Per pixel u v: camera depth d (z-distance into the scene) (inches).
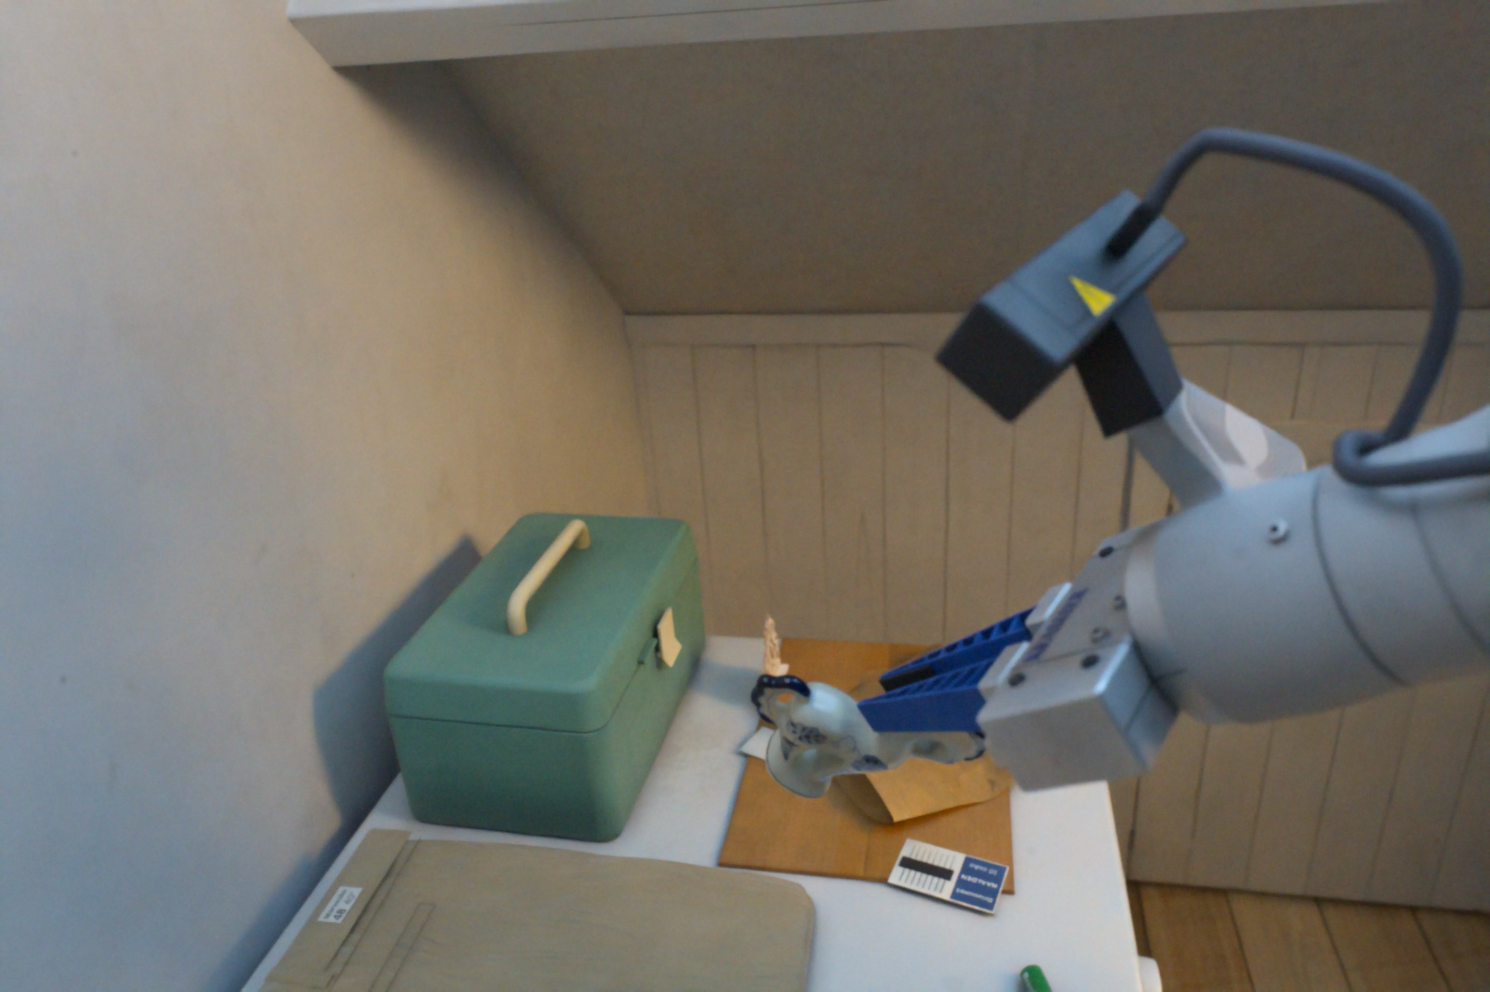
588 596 33.43
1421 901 67.49
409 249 36.95
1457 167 40.58
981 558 63.57
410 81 36.75
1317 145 39.82
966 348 11.66
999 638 16.98
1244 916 68.24
